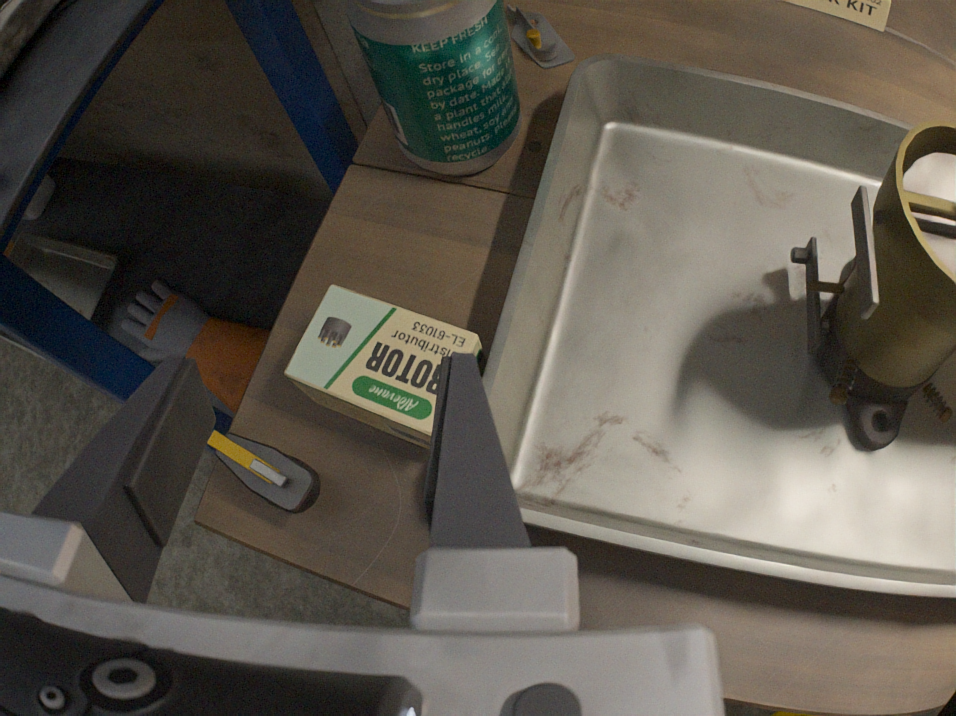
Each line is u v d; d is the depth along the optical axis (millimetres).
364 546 309
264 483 301
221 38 991
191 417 126
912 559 263
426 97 304
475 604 78
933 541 264
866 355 258
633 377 317
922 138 201
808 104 315
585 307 332
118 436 109
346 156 1004
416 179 374
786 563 245
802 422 296
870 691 245
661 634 64
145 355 1160
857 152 324
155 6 566
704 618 275
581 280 338
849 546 273
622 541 255
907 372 247
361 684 51
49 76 479
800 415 298
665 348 319
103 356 641
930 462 277
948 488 271
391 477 318
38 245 1323
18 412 1428
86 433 1377
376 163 383
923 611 253
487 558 83
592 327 328
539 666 62
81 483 100
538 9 410
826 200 333
